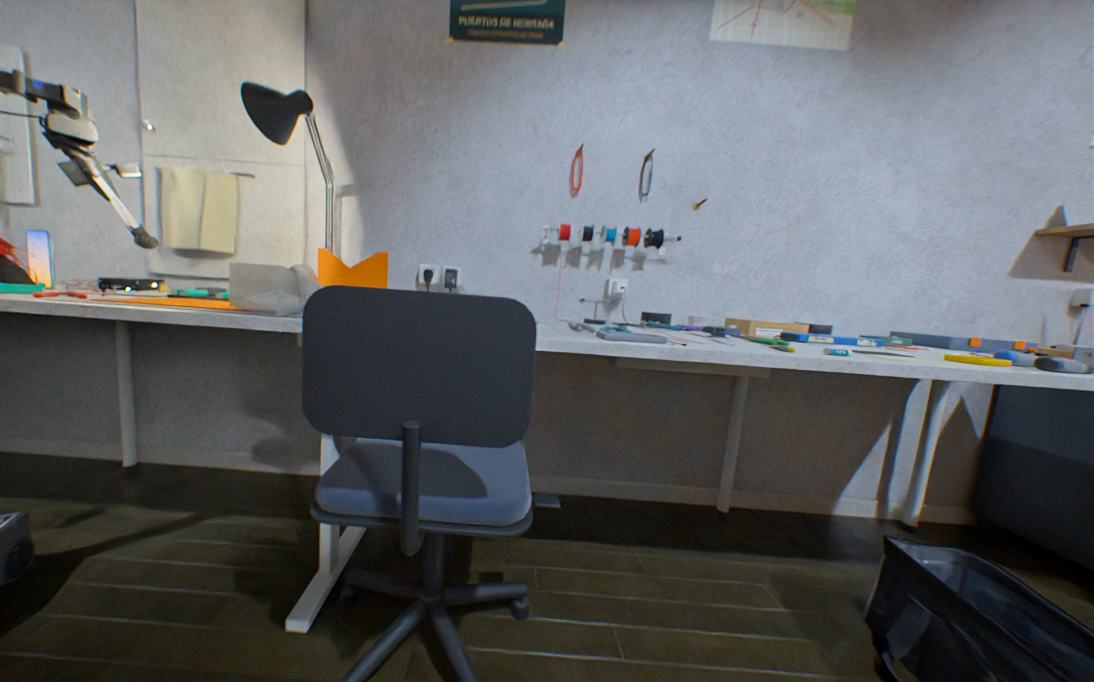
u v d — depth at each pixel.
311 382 0.503
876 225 1.279
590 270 1.314
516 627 0.832
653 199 1.282
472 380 0.498
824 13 1.201
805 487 1.398
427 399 0.503
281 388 1.387
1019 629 0.754
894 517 1.399
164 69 1.237
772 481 1.397
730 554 1.131
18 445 1.425
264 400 1.393
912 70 1.218
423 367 0.497
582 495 1.409
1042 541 1.179
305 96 0.805
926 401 1.350
